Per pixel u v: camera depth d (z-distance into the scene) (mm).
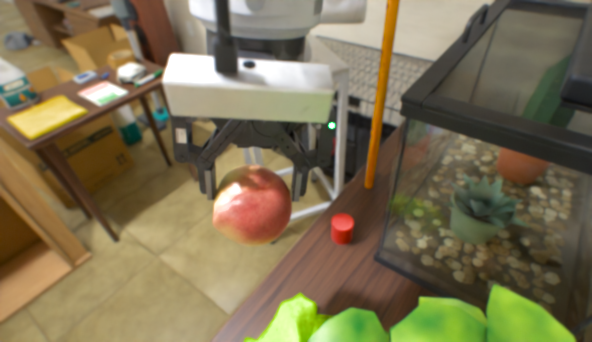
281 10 199
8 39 3413
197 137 2099
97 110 1189
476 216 506
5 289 1346
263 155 1936
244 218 297
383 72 502
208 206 1657
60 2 2646
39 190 1803
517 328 219
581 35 371
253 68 180
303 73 183
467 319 214
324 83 180
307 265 549
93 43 2321
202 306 1274
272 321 480
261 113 187
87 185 1730
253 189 311
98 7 2529
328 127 286
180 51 2857
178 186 1774
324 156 303
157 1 2355
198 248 1473
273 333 466
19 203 1165
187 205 1669
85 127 1614
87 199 1320
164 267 1409
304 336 442
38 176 1564
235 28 206
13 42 3334
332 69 1025
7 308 1285
